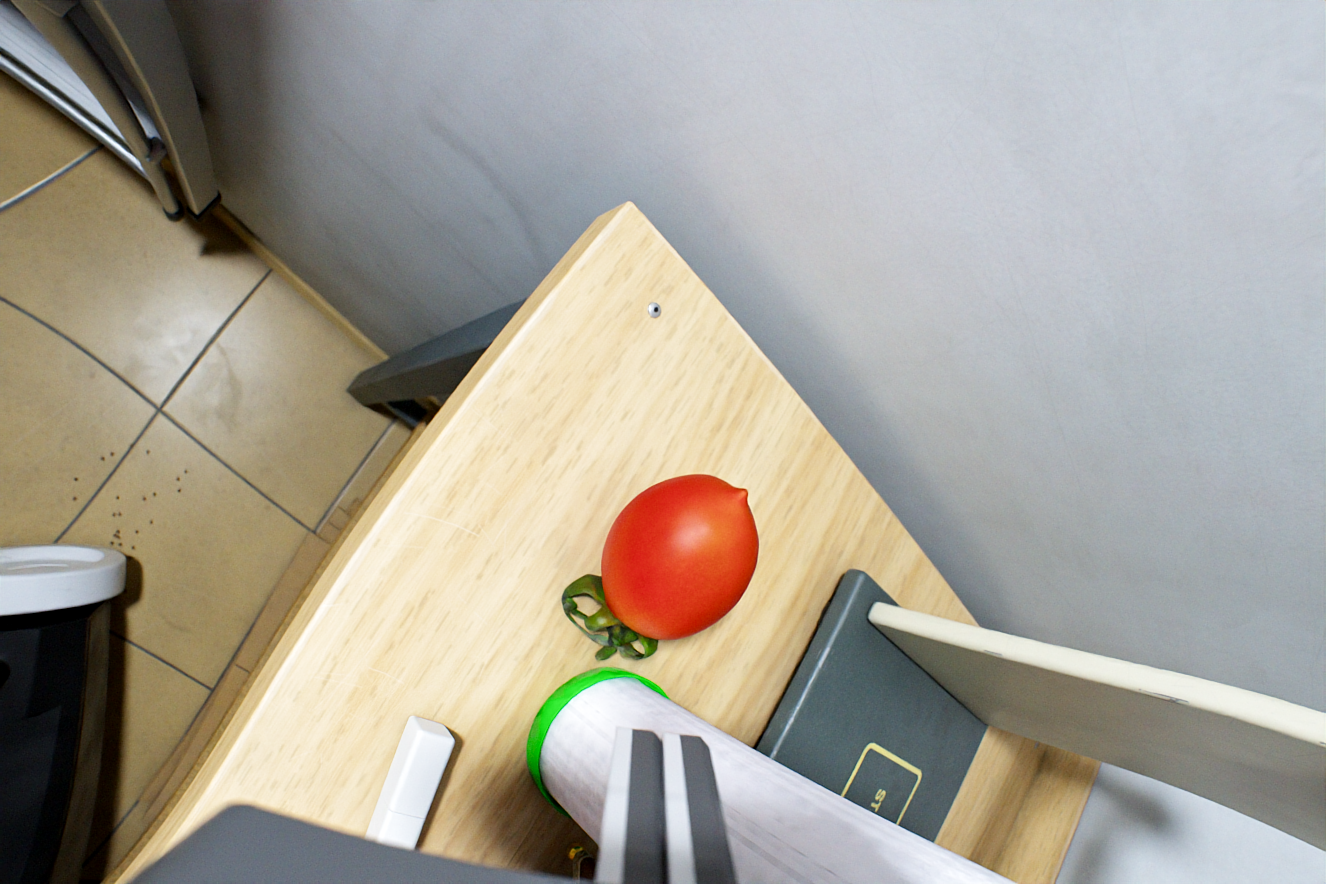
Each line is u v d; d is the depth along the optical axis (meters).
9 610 0.585
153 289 0.799
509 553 0.244
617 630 0.254
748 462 0.313
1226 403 0.204
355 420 1.010
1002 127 0.177
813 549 0.343
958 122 0.186
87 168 0.736
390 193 0.463
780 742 0.300
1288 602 0.269
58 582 0.614
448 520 0.229
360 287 0.732
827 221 0.260
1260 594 0.277
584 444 0.261
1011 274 0.225
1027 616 0.472
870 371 0.332
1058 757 0.571
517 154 0.335
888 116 0.199
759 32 0.197
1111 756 0.322
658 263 0.278
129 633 0.790
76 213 0.731
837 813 0.162
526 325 0.245
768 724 0.330
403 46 0.295
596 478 0.265
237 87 0.438
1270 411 0.194
